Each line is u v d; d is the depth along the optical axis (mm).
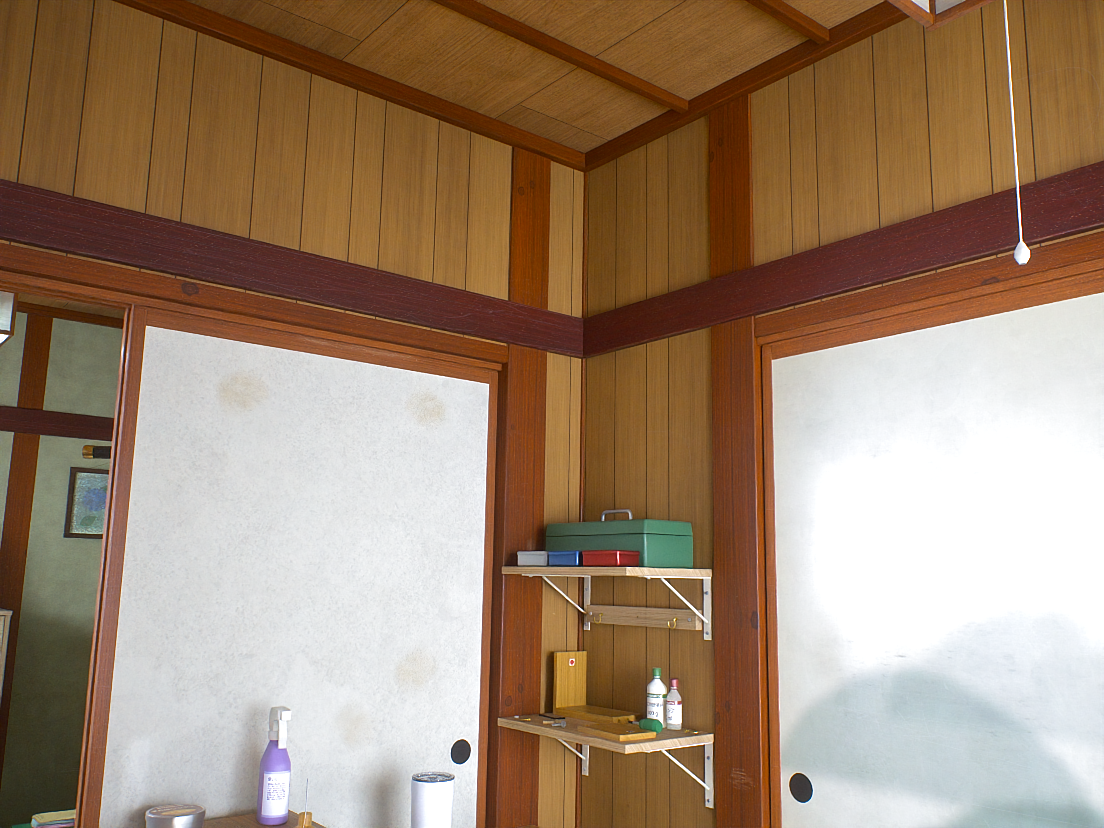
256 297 2055
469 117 2448
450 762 2258
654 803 2233
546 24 2074
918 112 1907
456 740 2275
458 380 2405
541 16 2045
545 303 2563
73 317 4426
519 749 2336
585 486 2563
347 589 2146
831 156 2060
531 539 2437
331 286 2151
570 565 2167
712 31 2089
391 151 2322
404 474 2274
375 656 2170
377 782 2135
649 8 2009
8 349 4268
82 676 4295
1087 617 1566
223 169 2048
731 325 2215
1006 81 1770
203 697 1922
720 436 2200
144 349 1931
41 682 4191
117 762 1809
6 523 4179
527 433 2470
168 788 1860
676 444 2318
